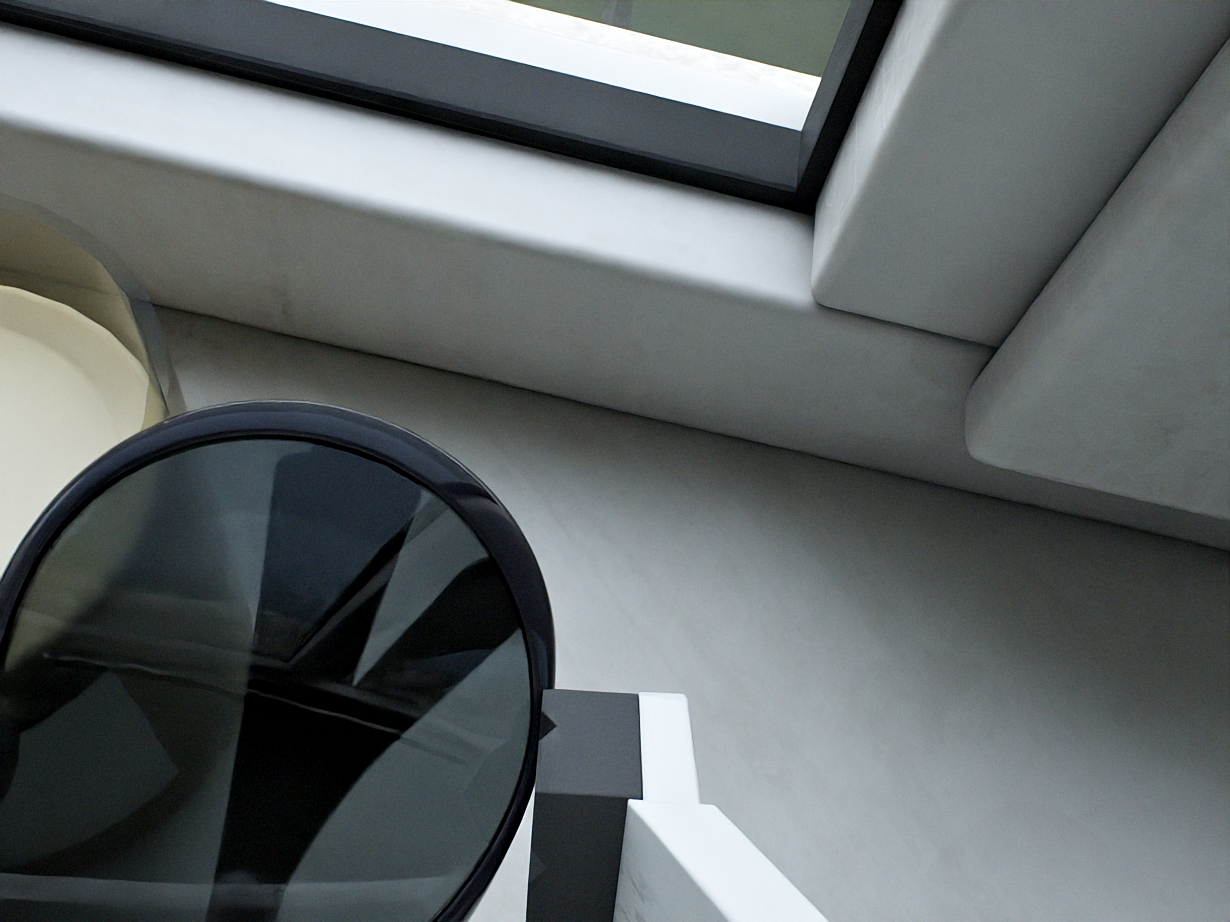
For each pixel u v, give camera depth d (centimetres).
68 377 15.0
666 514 23.7
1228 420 18.5
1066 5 15.1
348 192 20.8
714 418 24.4
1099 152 17.0
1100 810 21.4
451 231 20.9
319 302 23.3
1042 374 18.5
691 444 24.9
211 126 21.2
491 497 11.1
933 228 18.8
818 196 22.2
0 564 13.3
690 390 23.7
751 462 24.9
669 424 25.2
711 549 23.4
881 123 17.9
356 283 22.6
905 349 21.5
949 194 18.1
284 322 24.1
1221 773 22.4
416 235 21.1
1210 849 21.3
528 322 22.7
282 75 21.9
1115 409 18.8
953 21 15.6
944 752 21.6
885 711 21.9
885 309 20.7
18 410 14.5
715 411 24.2
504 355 23.8
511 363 24.0
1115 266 16.4
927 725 21.9
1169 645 24.0
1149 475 20.2
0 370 14.8
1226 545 25.3
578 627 21.8
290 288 23.0
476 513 10.7
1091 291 17.0
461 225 20.9
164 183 21.0
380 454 10.7
